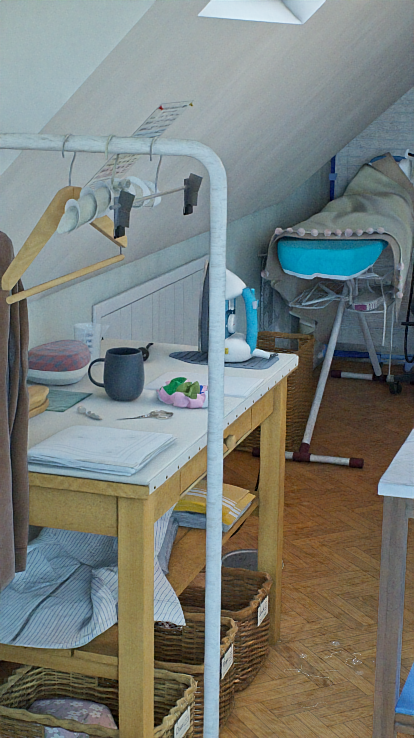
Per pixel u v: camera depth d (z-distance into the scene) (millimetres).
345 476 4951
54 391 3006
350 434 5490
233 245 5117
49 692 3026
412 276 6066
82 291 3750
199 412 2863
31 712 2732
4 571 2323
